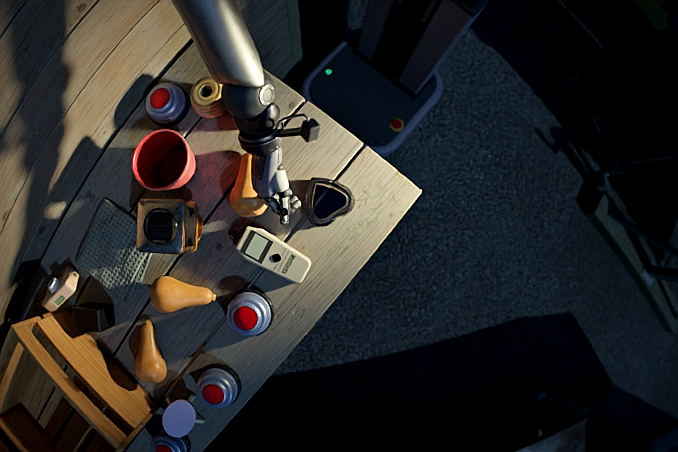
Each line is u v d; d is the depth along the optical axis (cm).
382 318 151.6
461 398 153.7
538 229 153.1
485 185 151.8
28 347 49.0
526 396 154.9
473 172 151.5
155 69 66.3
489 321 153.2
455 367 153.2
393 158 150.3
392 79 124.2
